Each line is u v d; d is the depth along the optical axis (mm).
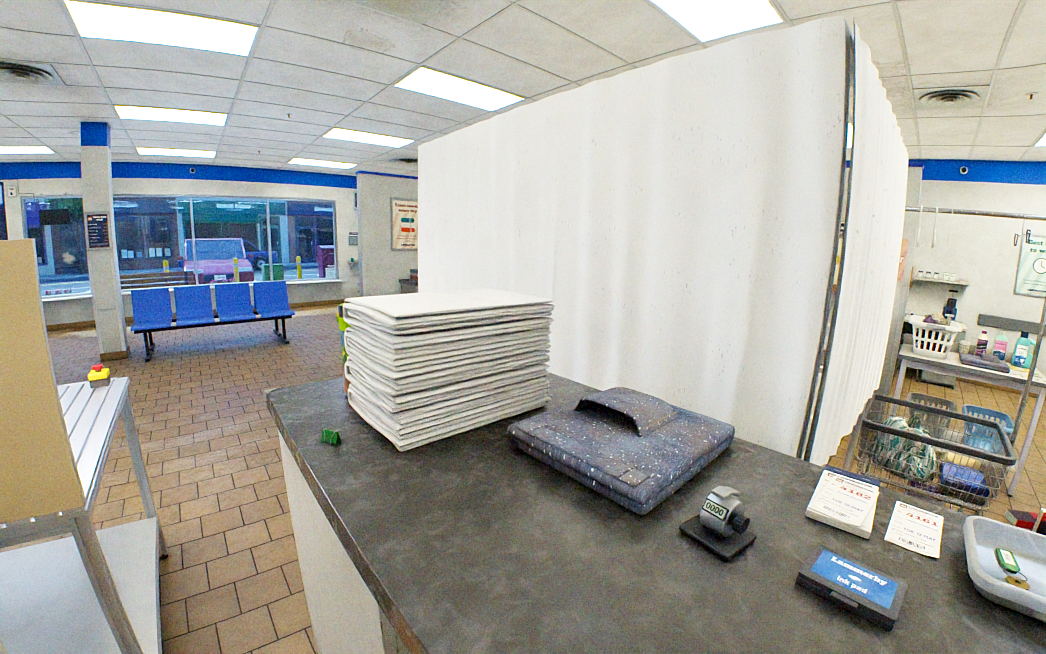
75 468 711
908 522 470
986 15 1588
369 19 2470
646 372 1049
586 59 3050
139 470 1550
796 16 2110
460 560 440
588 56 2995
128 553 1360
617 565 436
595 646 336
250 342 5614
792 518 506
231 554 1741
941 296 4615
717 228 863
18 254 594
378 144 6010
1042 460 2410
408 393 677
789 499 549
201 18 2222
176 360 4623
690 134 880
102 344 4388
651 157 969
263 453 2675
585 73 3323
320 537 706
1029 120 2624
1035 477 2202
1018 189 3736
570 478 612
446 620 361
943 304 4605
